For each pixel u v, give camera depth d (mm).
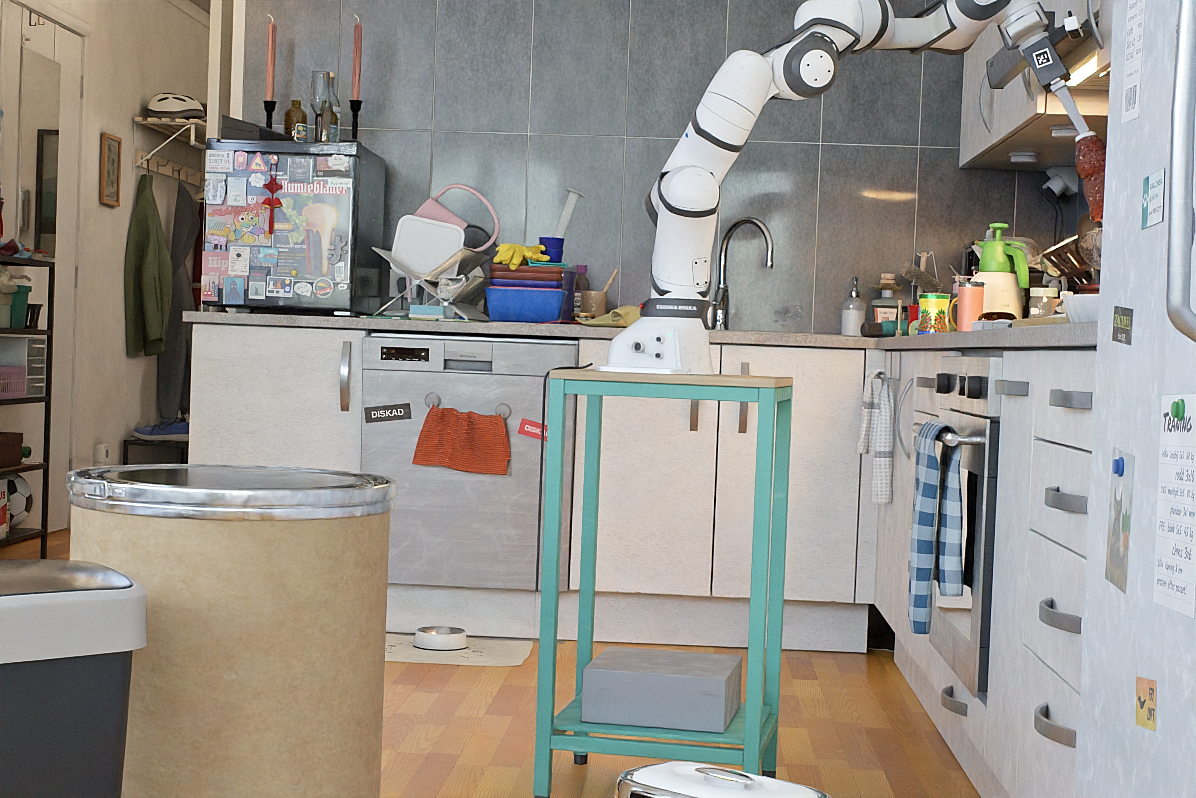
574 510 4986
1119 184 2029
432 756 3607
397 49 5574
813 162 5510
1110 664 1978
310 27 5588
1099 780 2007
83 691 1872
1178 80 1569
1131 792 1863
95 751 1889
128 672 1915
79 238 7364
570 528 5010
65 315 7269
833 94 5500
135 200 8099
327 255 5056
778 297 5529
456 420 4911
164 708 2137
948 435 3095
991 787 3325
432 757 3599
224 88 5934
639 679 3258
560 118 5551
